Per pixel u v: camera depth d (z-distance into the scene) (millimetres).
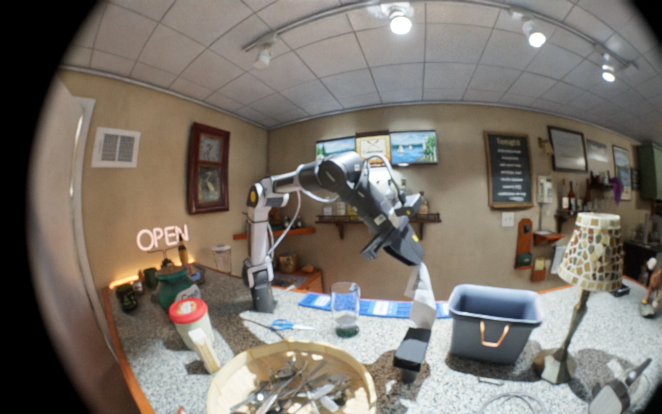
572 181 1010
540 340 276
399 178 1478
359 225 1586
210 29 387
